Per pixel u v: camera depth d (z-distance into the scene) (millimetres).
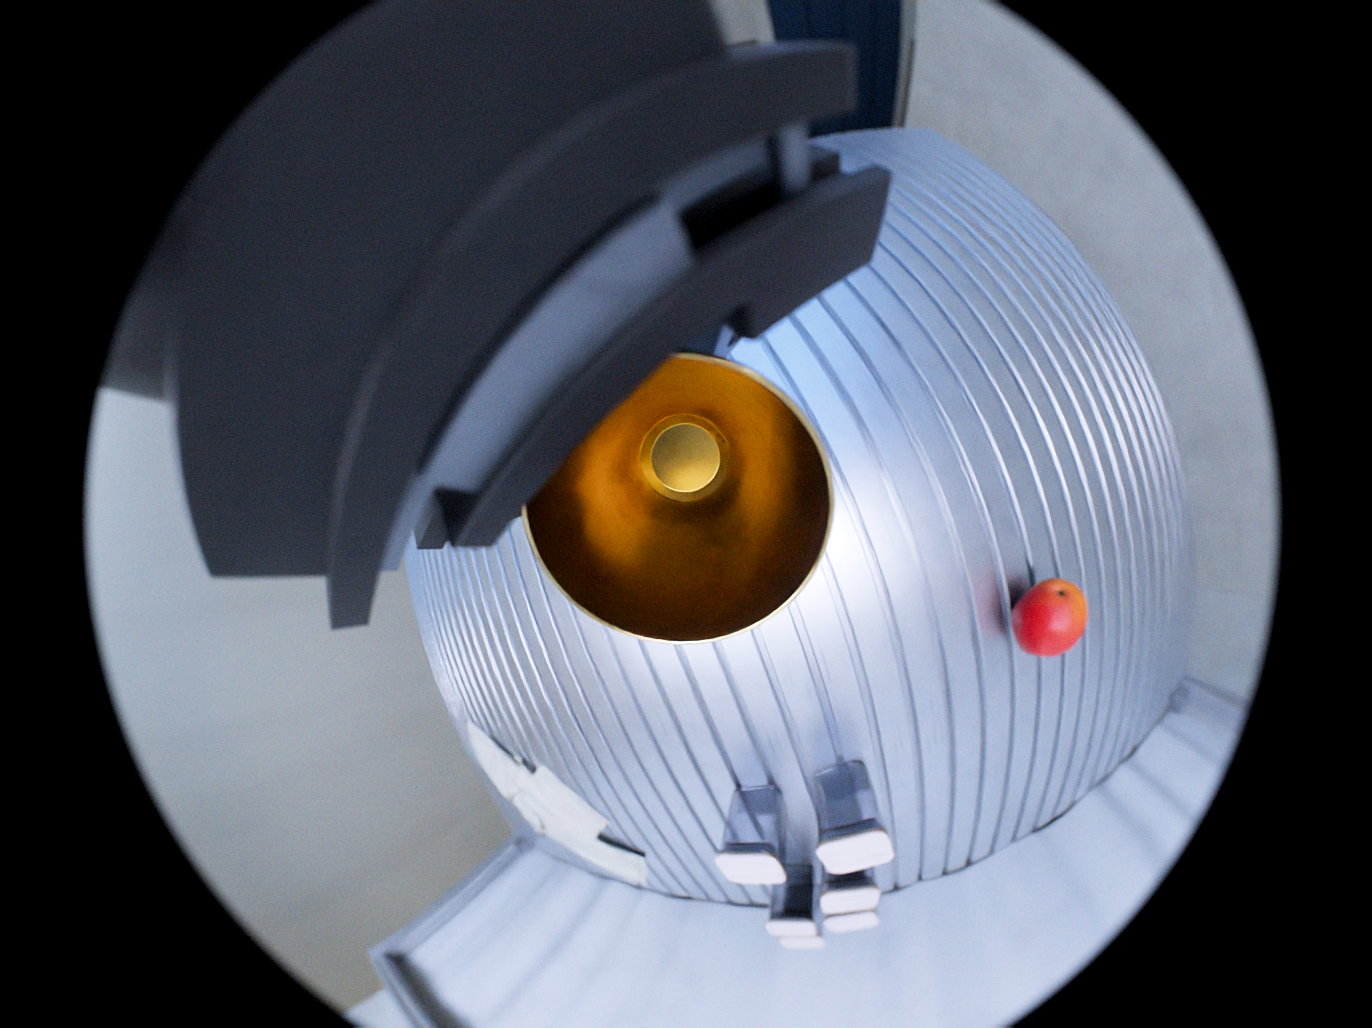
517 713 369
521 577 357
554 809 323
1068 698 98
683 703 265
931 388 186
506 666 375
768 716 233
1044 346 124
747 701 242
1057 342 112
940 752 163
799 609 230
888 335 206
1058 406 124
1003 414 157
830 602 220
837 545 220
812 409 228
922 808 161
